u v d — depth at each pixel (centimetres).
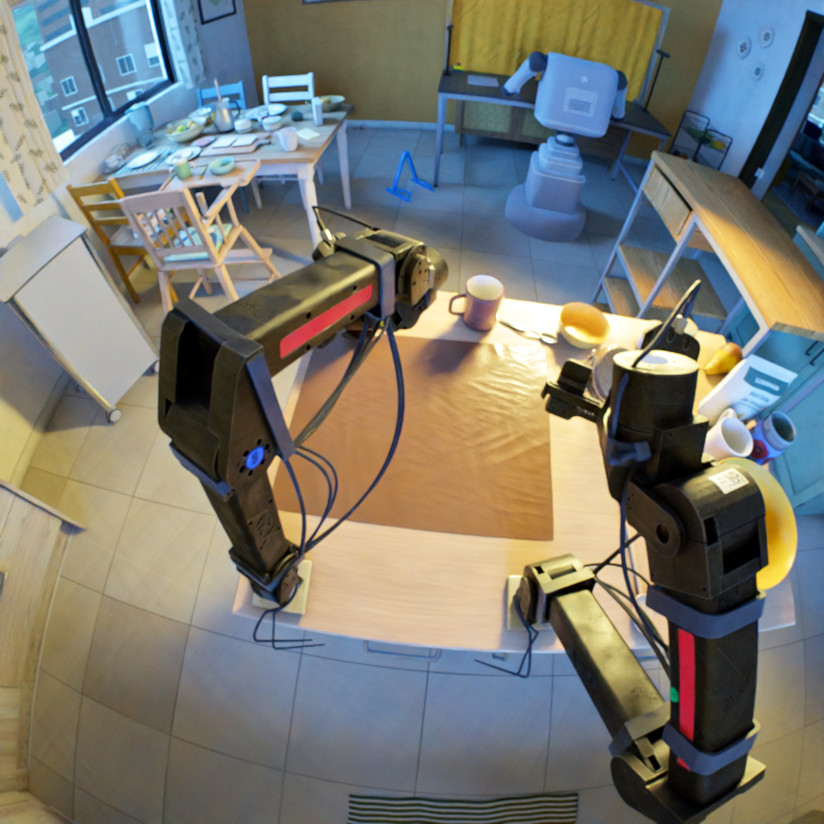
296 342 29.7
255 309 27.2
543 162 221.6
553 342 83.6
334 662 123.5
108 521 143.7
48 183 126.6
